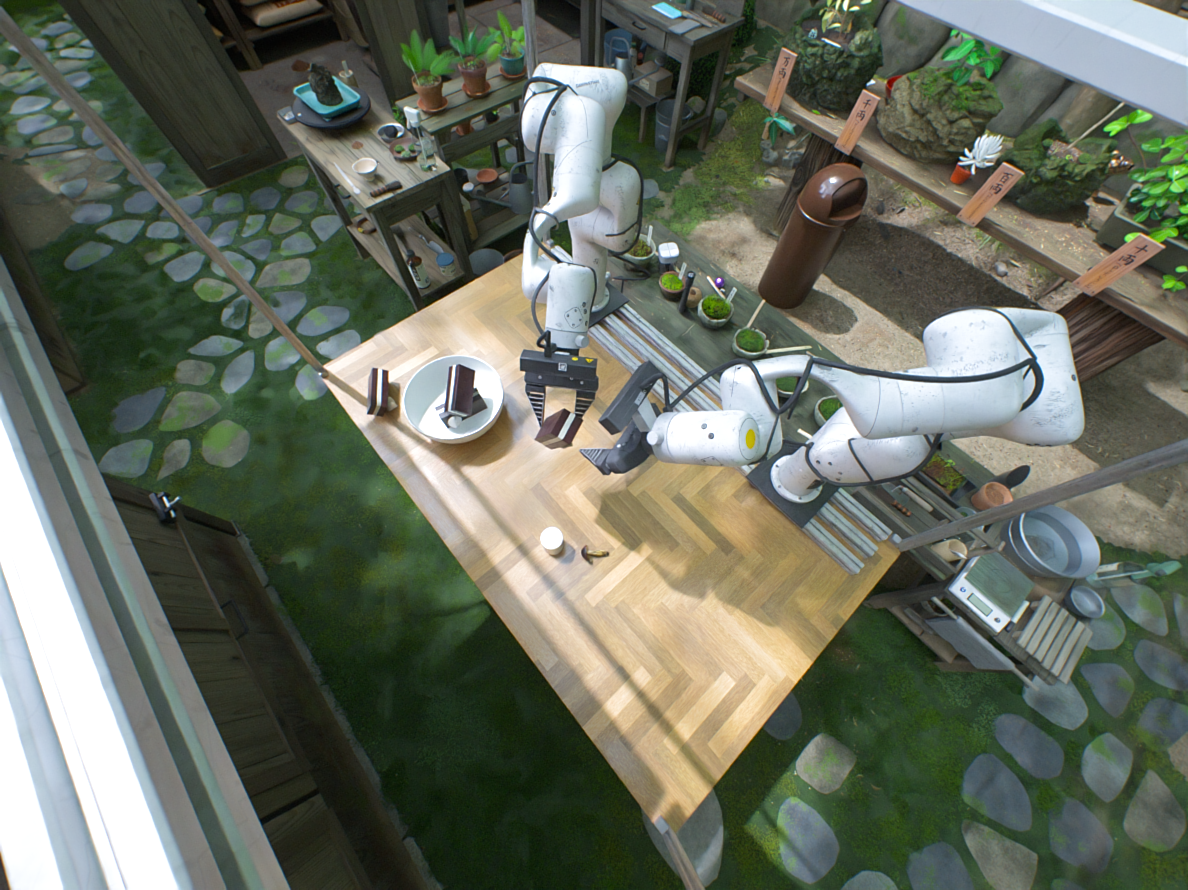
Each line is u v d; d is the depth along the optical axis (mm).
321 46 3575
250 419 2089
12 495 90
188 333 2296
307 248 2589
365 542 1861
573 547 1044
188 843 70
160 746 77
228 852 76
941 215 2629
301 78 3364
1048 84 2367
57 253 2505
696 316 1815
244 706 1186
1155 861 1489
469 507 1078
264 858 79
